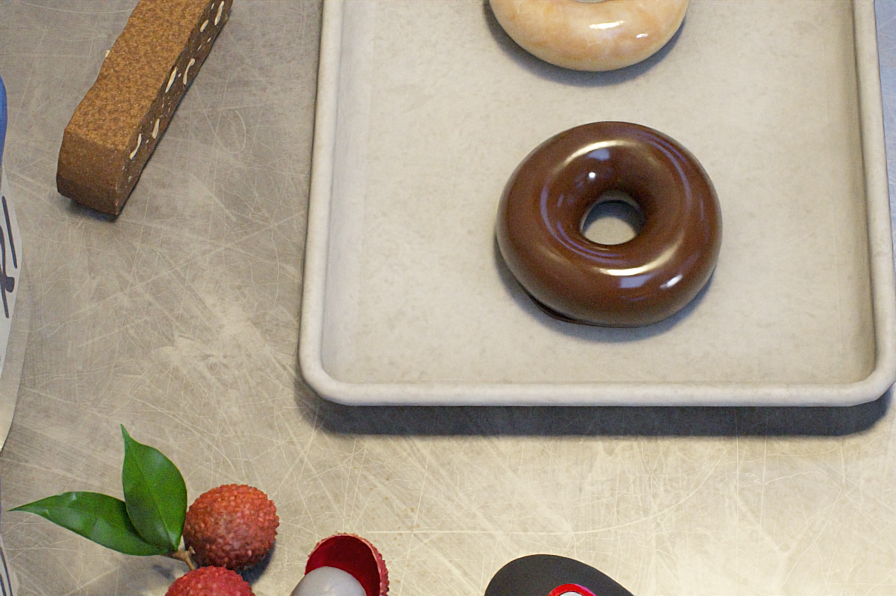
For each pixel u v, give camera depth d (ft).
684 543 3.264
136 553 3.194
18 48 3.743
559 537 3.278
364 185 3.570
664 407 3.371
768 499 3.291
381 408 3.392
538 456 3.342
